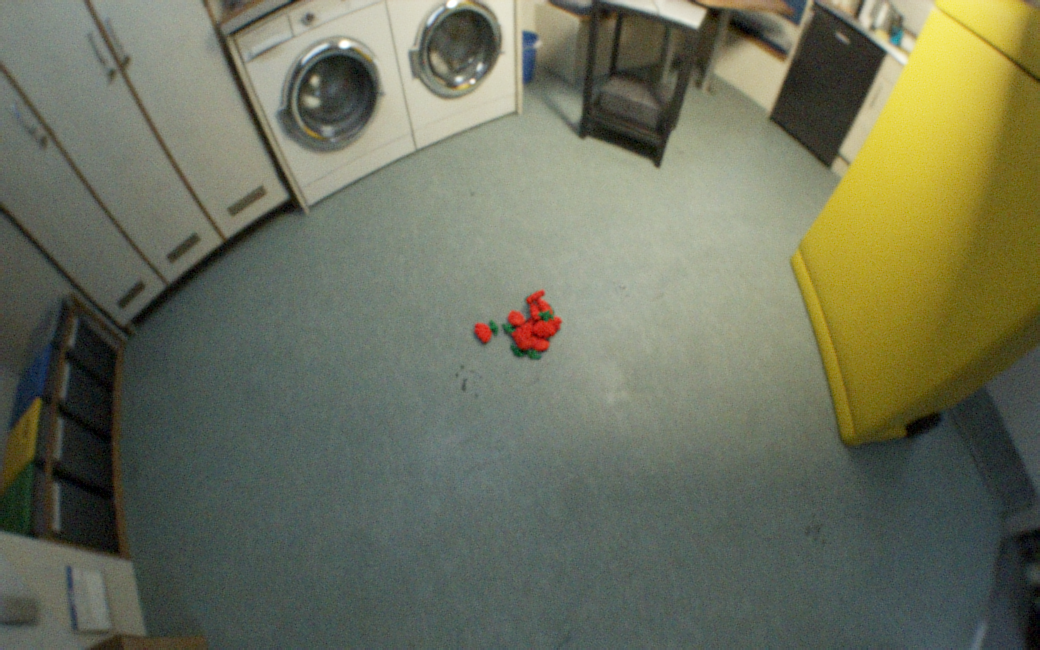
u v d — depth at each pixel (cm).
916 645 60.4
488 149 170.8
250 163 121.6
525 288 131.0
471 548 91.9
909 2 92.4
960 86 39.6
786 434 104.5
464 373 115.9
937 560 73.6
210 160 107.6
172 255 118.1
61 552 43.9
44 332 68.0
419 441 105.6
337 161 147.3
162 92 75.2
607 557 90.5
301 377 114.6
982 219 42.3
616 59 168.9
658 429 107.1
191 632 69.8
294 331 123.2
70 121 50.0
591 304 127.9
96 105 55.9
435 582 87.3
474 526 94.7
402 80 138.6
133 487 89.4
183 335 122.7
